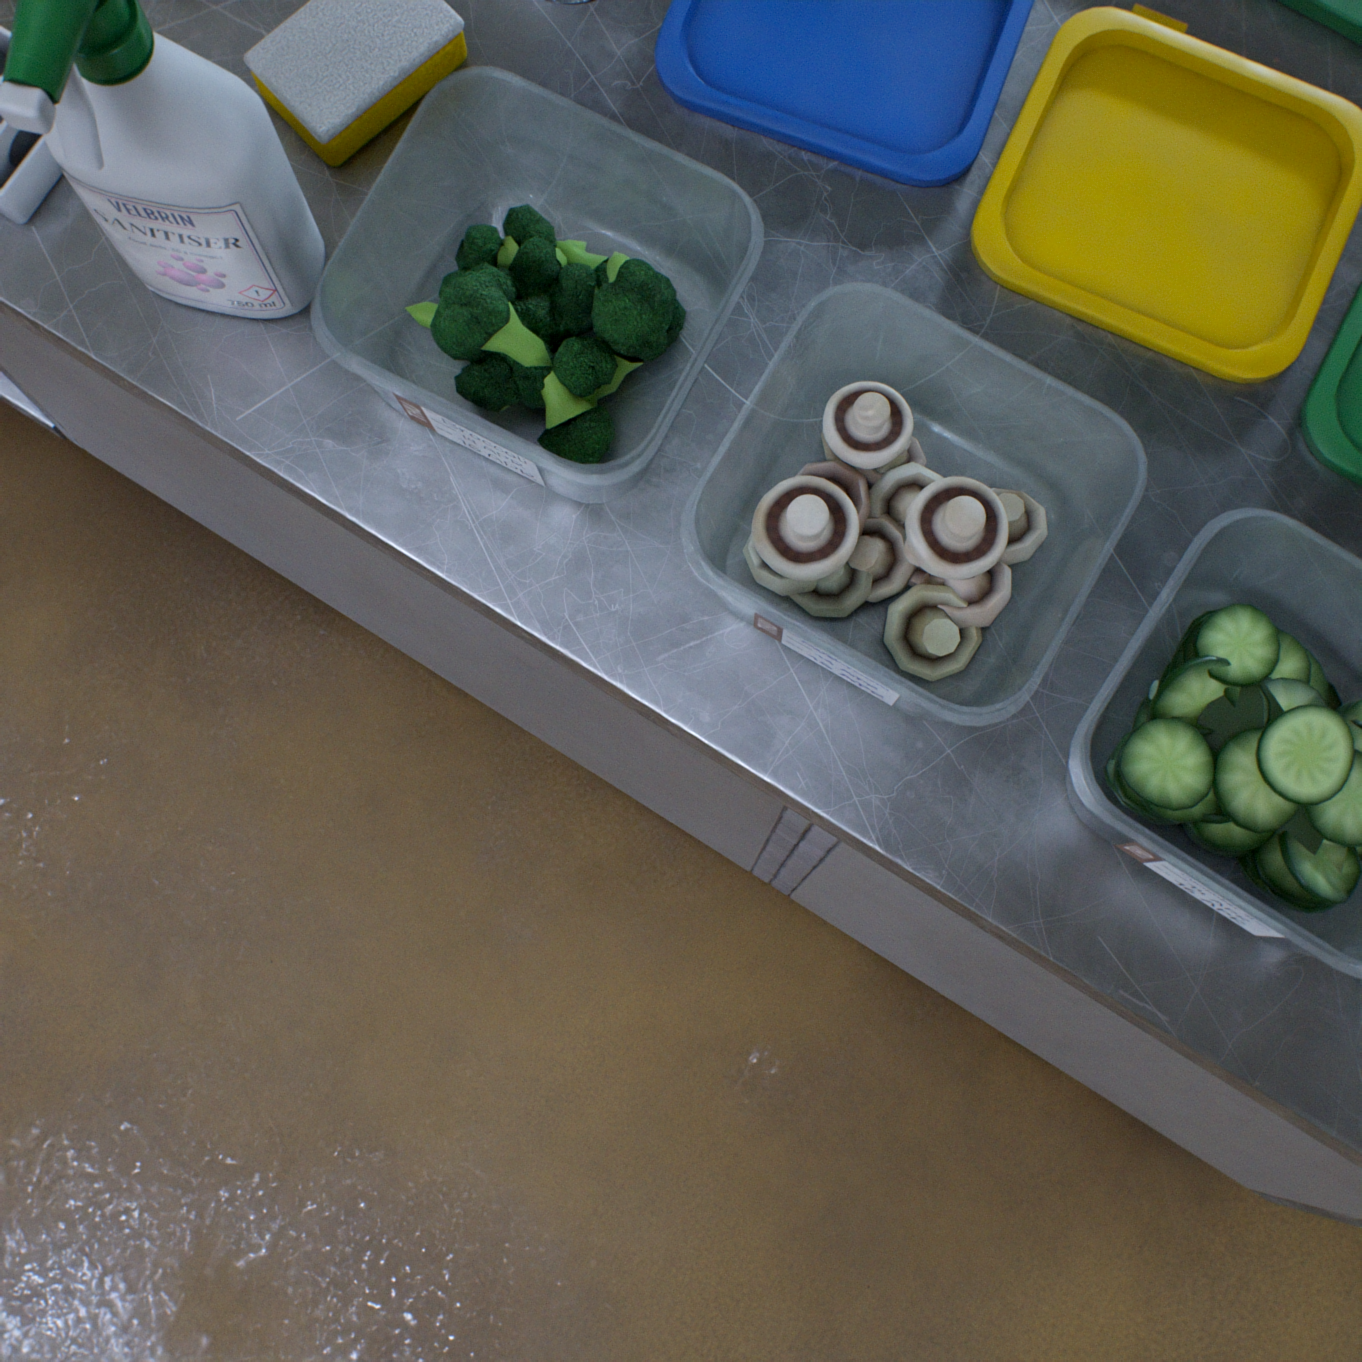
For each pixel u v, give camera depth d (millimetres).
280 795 1778
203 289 884
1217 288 917
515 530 897
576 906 1756
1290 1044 848
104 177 778
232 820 1774
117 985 1744
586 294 878
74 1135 1717
